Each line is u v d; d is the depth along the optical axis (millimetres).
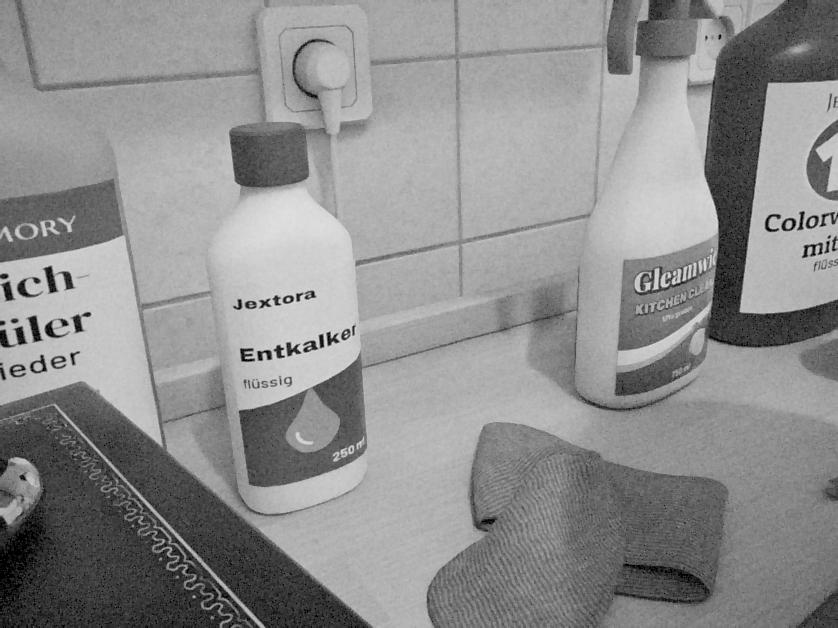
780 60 495
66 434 254
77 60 479
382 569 360
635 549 354
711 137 548
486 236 677
